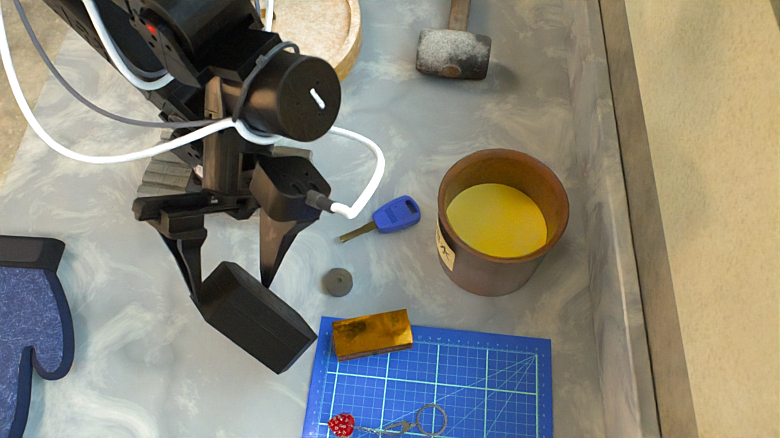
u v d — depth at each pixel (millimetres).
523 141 751
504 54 817
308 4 818
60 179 724
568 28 809
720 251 430
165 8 407
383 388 608
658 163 544
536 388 609
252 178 457
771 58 380
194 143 565
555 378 616
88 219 699
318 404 601
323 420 594
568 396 608
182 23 412
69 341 613
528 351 626
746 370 390
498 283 613
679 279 491
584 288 662
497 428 591
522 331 639
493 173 638
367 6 858
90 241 686
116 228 694
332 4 818
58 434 590
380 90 788
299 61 424
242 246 684
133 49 542
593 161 670
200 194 497
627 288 565
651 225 553
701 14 477
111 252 680
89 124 762
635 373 529
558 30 838
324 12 811
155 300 654
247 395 607
